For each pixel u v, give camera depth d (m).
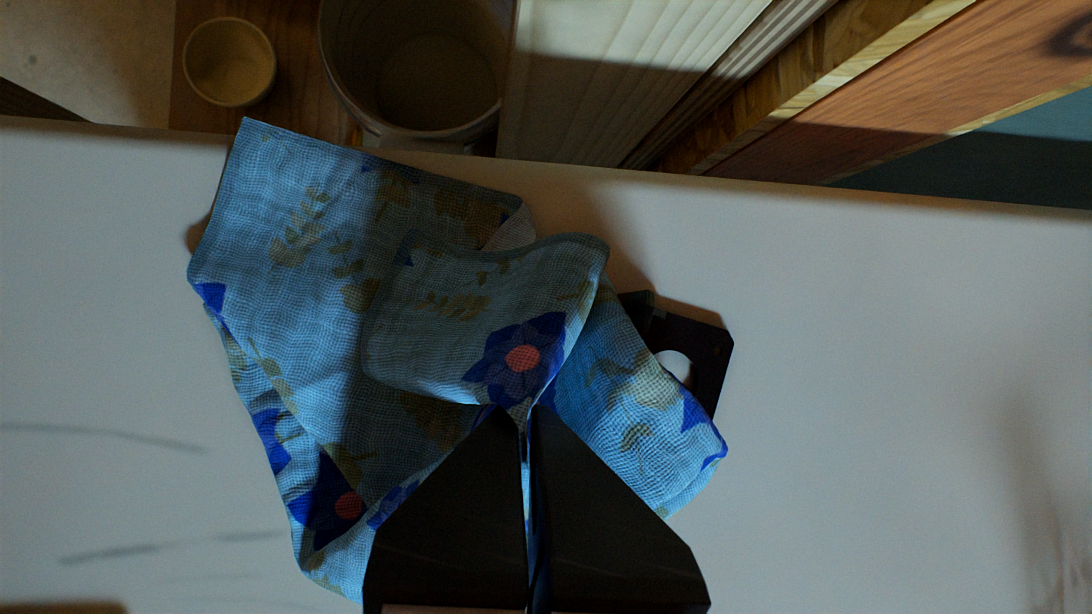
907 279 0.236
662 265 0.227
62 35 0.893
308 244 0.211
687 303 0.228
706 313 0.229
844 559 0.235
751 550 0.231
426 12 0.749
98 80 0.898
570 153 0.412
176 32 0.767
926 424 0.238
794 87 0.233
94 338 0.207
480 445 0.130
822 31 0.216
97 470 0.208
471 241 0.218
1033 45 0.179
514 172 0.222
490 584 0.094
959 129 0.257
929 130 0.257
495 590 0.093
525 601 0.095
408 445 0.207
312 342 0.201
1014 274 0.241
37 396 0.206
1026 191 0.365
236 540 0.213
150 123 0.906
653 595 0.096
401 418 0.207
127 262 0.208
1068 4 0.157
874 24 0.186
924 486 0.238
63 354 0.206
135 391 0.209
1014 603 0.242
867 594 0.236
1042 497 0.243
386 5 0.709
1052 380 0.243
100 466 0.208
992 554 0.241
